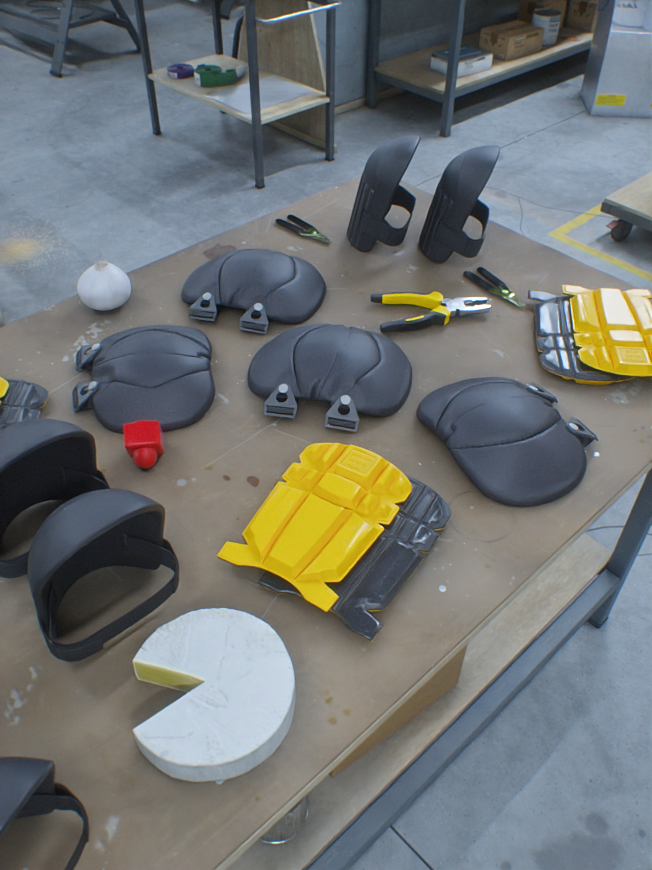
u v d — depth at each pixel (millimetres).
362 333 1151
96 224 3140
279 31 3532
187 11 5490
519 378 1156
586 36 4374
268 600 865
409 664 807
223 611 806
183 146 3716
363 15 3779
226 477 1004
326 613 853
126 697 778
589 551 1650
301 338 1143
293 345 1130
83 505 716
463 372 1166
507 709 1607
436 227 1365
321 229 1490
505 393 1038
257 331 1228
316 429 1072
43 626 773
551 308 1257
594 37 4017
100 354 1143
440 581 885
